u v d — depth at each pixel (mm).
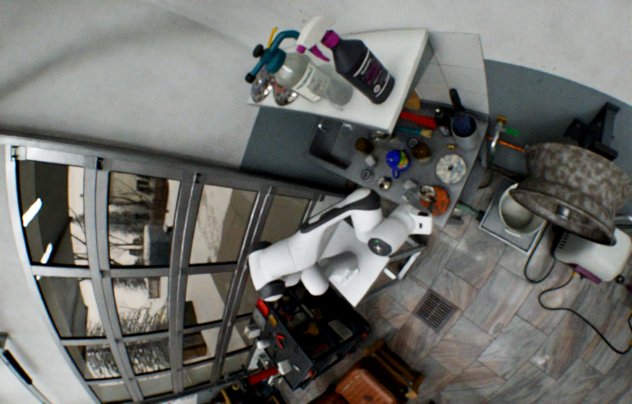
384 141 1064
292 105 764
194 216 1190
